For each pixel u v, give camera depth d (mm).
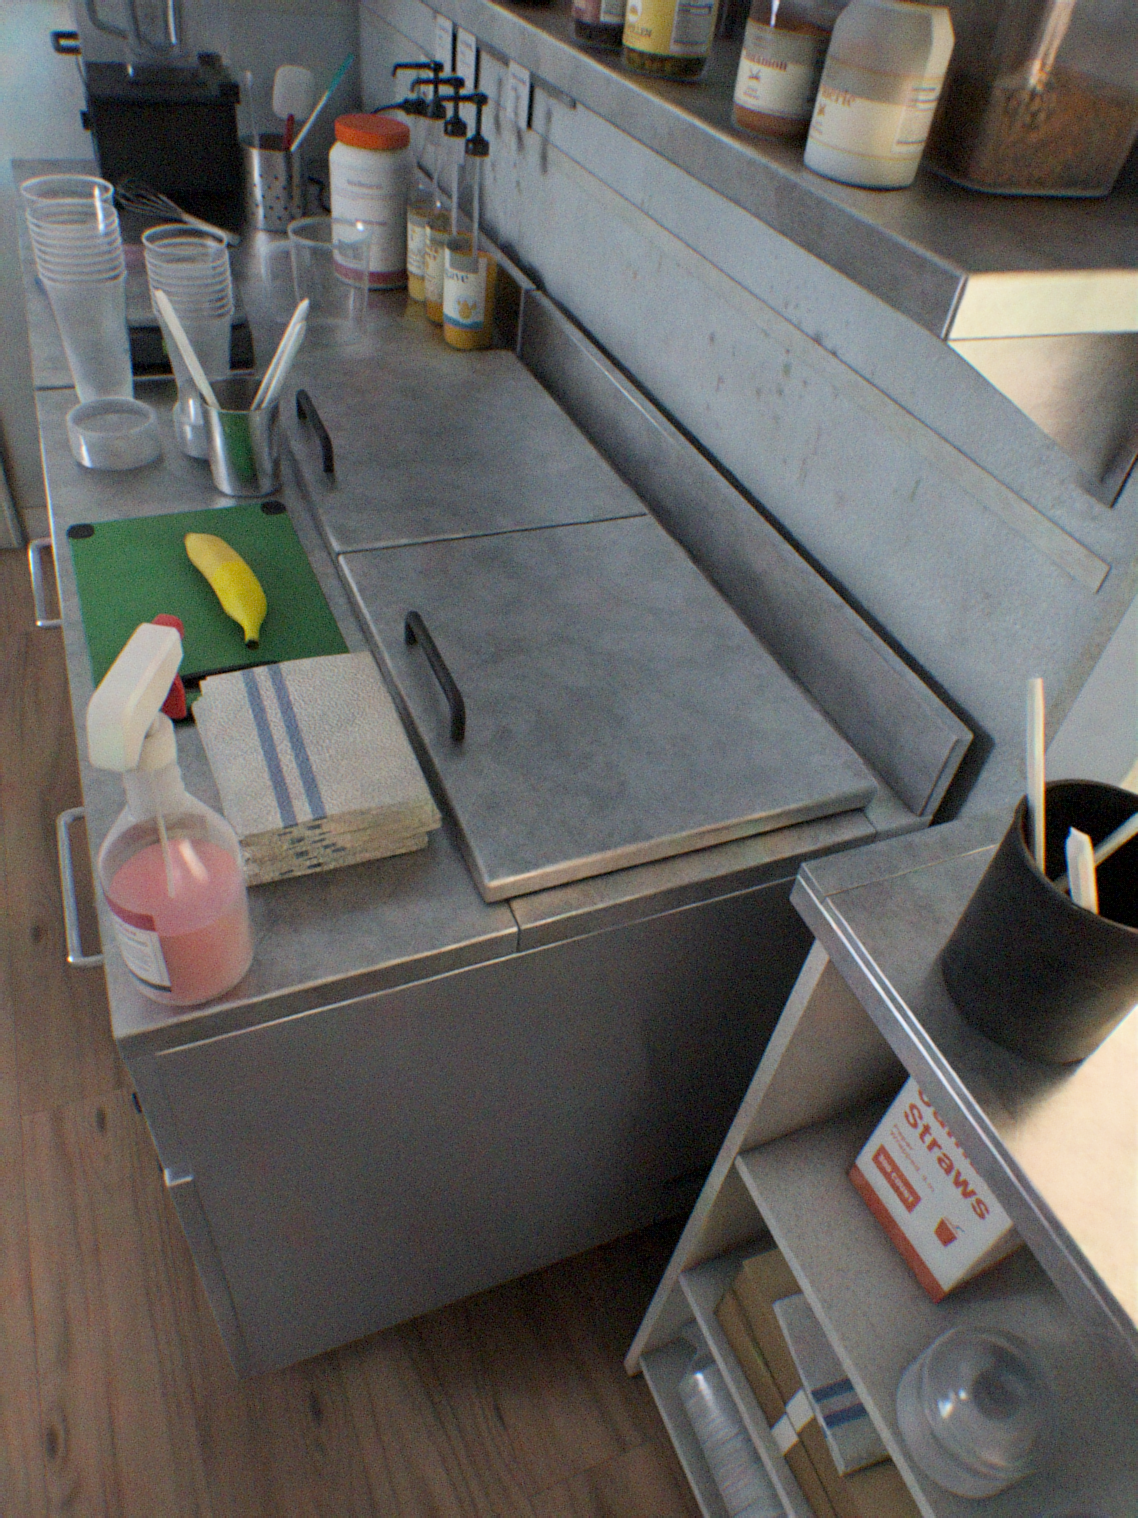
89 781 864
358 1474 1278
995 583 856
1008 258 527
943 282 514
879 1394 815
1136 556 712
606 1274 1489
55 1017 1681
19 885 1860
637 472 1313
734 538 1135
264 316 1591
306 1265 1067
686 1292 1139
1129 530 731
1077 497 766
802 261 1001
